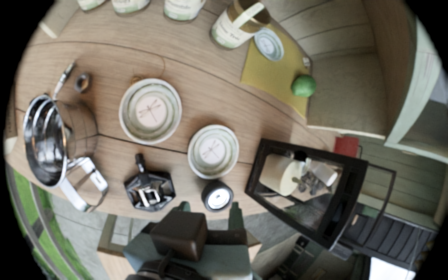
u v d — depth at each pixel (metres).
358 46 0.190
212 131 0.222
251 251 0.331
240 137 0.269
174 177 0.212
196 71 0.198
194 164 0.210
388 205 0.347
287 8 0.203
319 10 0.159
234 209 0.148
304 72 0.360
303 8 0.180
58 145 0.078
